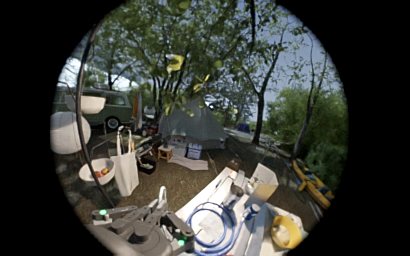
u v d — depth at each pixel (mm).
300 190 1024
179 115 3103
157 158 1862
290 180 1522
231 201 354
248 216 288
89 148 1139
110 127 2612
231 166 1992
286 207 762
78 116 136
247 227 251
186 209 350
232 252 139
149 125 3586
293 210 651
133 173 687
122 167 534
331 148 1070
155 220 53
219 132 3395
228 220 303
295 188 1173
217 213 339
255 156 3208
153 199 853
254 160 2769
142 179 1121
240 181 651
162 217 70
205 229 252
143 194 871
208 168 1926
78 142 261
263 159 2972
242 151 3611
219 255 128
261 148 4735
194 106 3659
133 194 803
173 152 2174
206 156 2552
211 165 2086
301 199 806
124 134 2618
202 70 982
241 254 123
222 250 152
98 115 2028
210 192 503
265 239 191
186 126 2912
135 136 2746
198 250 153
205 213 342
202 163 2095
